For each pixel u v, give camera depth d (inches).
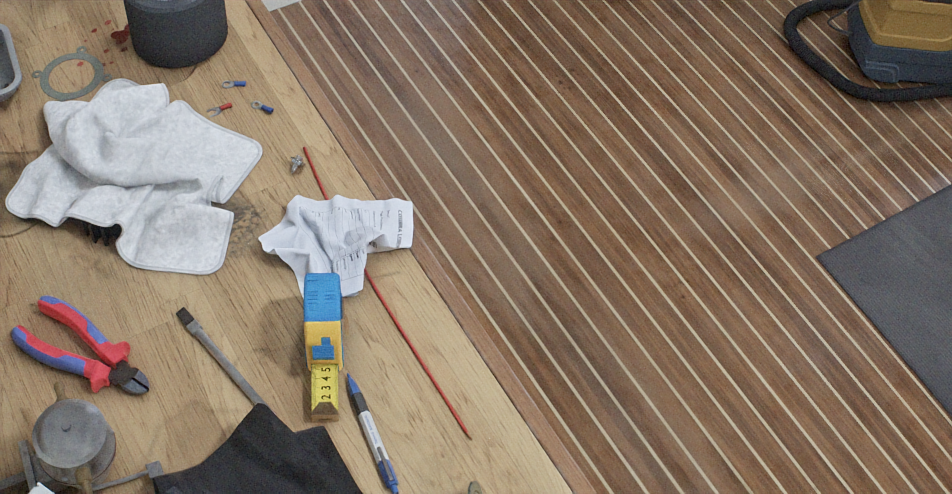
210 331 44.13
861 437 82.72
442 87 101.97
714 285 90.50
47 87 51.51
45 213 46.34
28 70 52.17
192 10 50.15
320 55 103.62
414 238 47.45
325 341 41.64
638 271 90.92
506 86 102.49
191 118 50.14
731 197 96.16
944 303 90.51
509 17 108.11
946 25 99.85
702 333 87.67
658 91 103.27
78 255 45.91
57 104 49.64
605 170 97.14
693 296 89.74
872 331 88.60
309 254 45.57
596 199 95.15
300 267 45.84
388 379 43.34
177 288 45.25
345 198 48.13
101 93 51.21
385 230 47.55
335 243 46.15
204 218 46.07
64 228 46.70
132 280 45.34
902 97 102.97
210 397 42.37
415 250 47.08
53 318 44.00
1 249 45.84
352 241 46.20
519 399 43.14
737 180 97.36
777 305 89.65
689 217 94.57
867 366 86.57
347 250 45.48
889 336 88.21
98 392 42.15
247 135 50.36
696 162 98.32
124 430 41.27
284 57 53.48
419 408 42.66
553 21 108.13
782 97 103.87
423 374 43.56
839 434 82.81
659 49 106.68
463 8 108.52
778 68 106.21
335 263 45.63
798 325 88.59
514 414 42.74
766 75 105.51
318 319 41.33
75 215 45.55
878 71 104.32
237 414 42.02
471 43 105.63
